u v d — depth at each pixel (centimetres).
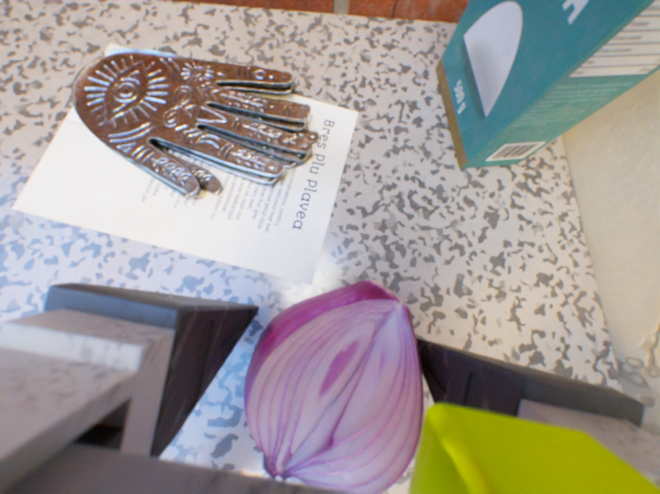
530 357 14.0
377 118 16.6
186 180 13.5
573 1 8.8
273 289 13.7
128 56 14.9
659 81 13.0
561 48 9.3
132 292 5.3
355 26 18.2
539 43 10.1
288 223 14.6
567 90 10.3
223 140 14.2
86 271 13.1
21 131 14.5
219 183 14.4
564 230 16.0
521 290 14.9
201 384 6.3
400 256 14.7
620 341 14.6
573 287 15.2
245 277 13.7
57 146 14.4
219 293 13.4
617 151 14.7
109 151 14.6
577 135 17.0
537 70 10.3
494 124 12.9
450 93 16.3
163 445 5.0
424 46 18.3
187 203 14.3
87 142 14.6
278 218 14.6
